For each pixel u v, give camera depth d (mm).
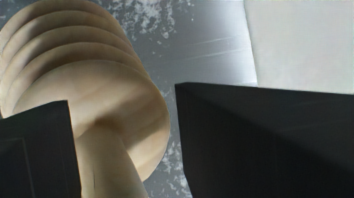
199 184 76
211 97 67
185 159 81
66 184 74
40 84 91
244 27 162
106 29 108
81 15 107
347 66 144
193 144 75
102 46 98
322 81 146
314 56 146
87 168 87
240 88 70
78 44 97
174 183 168
